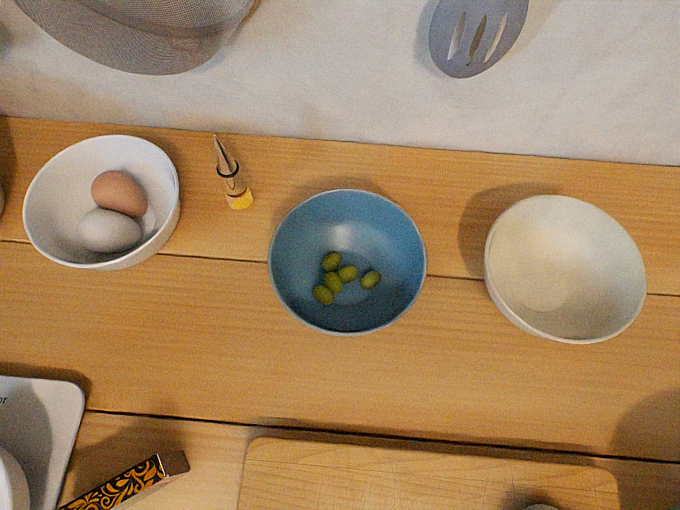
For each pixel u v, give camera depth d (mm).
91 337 416
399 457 356
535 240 444
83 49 299
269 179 484
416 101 442
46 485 353
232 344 415
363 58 397
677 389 404
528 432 389
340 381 403
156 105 480
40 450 362
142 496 346
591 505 345
